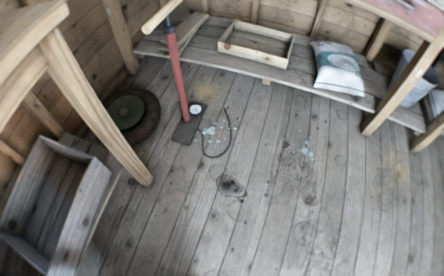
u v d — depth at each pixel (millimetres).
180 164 1035
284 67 1098
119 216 901
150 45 1227
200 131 1113
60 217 676
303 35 1390
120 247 830
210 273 788
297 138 1103
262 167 1026
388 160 1027
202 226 890
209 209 928
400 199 907
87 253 802
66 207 698
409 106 993
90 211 666
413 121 954
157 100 1165
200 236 873
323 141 1093
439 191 901
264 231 876
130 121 1076
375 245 803
